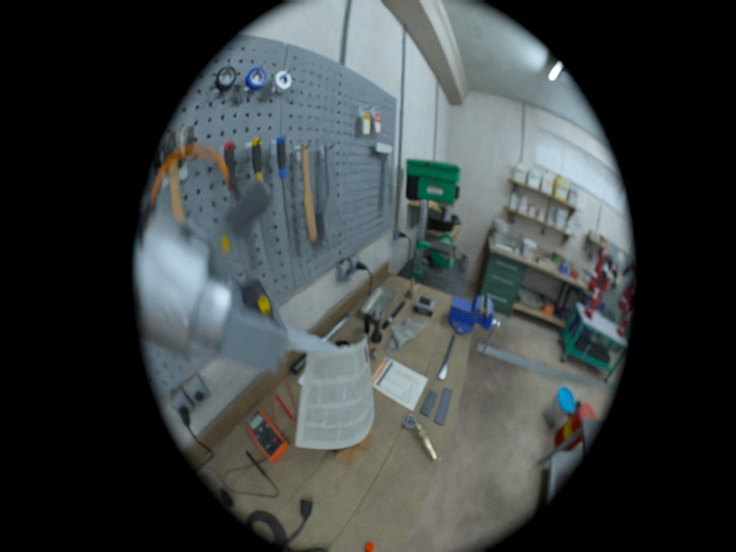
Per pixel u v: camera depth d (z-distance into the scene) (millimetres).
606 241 1307
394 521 284
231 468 289
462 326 931
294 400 584
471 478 872
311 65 380
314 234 587
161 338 57
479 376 1656
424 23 638
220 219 329
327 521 264
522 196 2104
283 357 162
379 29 568
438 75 1414
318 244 694
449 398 626
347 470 412
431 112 1569
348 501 329
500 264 2228
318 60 390
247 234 416
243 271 428
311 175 570
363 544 218
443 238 1852
